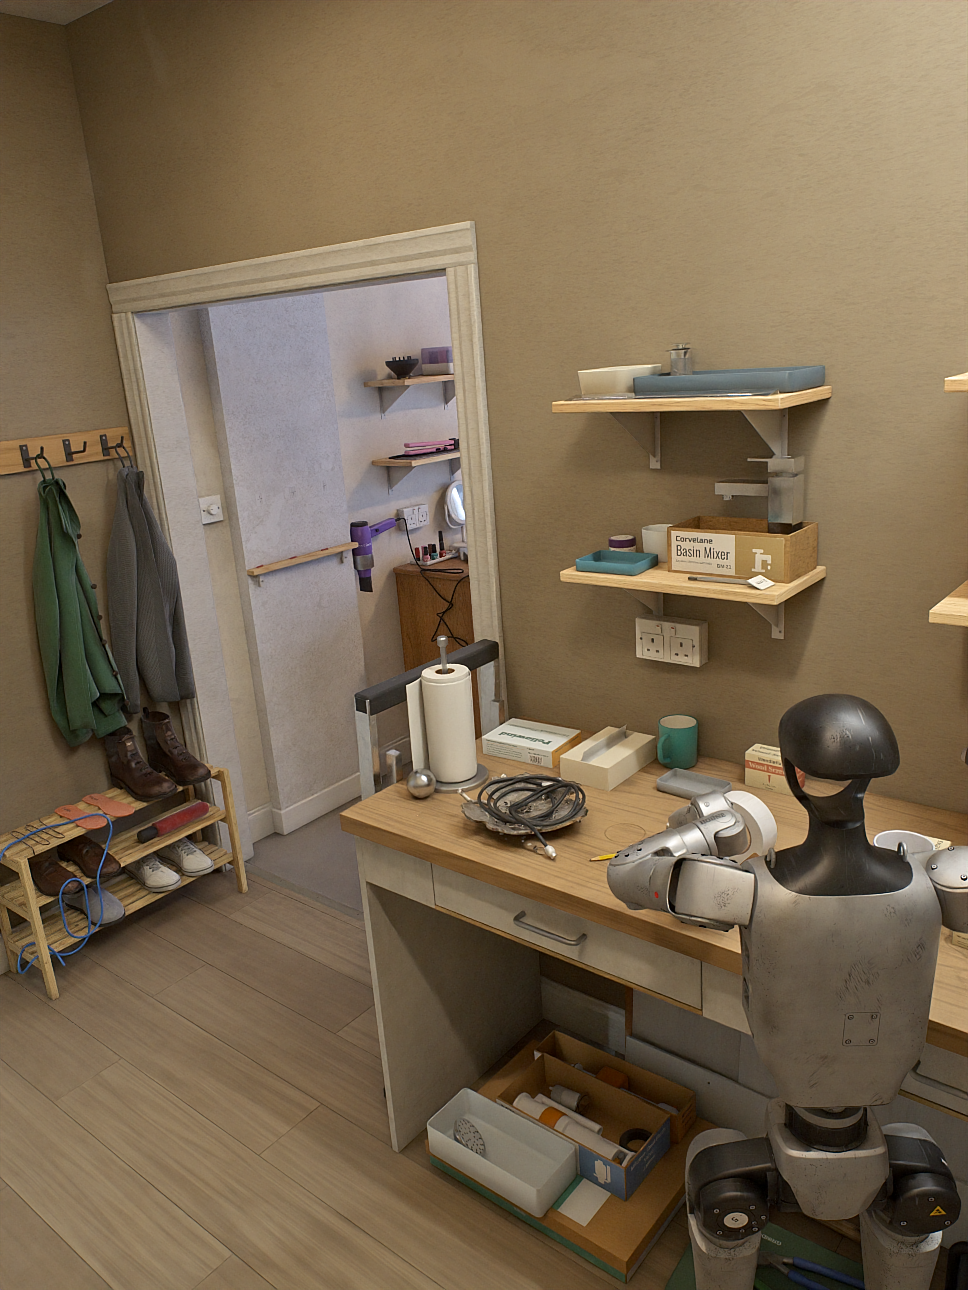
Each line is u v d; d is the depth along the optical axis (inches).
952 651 67.15
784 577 67.19
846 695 42.26
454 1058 91.67
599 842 69.43
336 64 86.71
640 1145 82.64
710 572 70.63
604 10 70.26
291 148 92.77
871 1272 52.39
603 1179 78.46
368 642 158.41
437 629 156.65
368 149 87.04
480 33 76.98
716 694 79.78
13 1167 88.71
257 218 98.19
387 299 151.64
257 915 125.88
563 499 84.06
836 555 70.41
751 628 76.21
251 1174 85.99
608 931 63.74
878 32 59.94
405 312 154.95
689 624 78.01
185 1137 90.66
